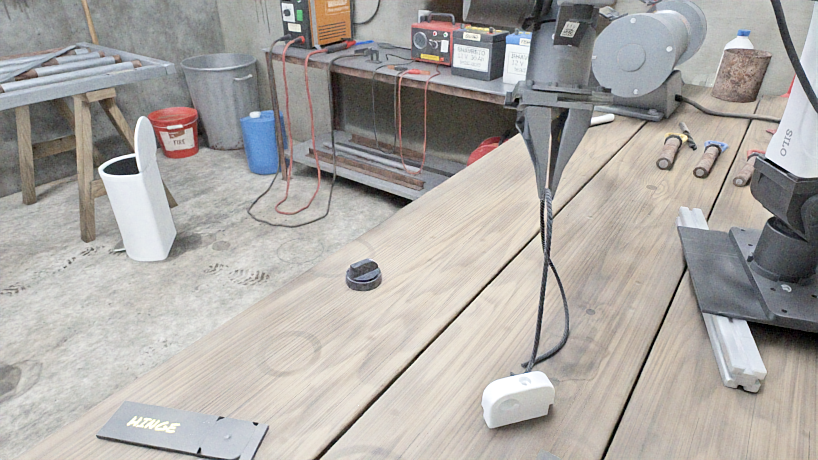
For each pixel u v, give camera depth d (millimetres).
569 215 829
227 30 3578
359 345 567
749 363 509
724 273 627
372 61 2408
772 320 550
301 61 2555
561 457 448
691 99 1400
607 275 684
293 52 2610
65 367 1745
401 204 2786
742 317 559
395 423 478
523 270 694
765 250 600
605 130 1182
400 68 2254
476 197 883
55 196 2862
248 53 3547
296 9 2583
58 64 2552
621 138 1136
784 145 539
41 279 2183
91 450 453
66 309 2011
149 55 3260
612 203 866
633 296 645
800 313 546
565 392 511
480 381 523
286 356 552
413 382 521
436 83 2134
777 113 1291
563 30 426
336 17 2735
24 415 1574
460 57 2143
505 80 2081
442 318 607
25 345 1838
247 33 3466
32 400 1624
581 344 570
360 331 587
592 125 1199
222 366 540
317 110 3372
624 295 647
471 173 971
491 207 851
